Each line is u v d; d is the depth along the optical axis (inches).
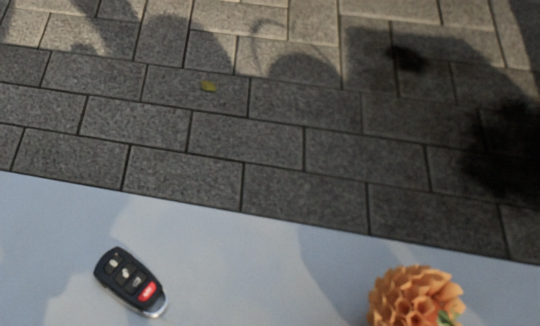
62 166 50.96
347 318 21.77
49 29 61.32
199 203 48.04
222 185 48.82
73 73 57.36
